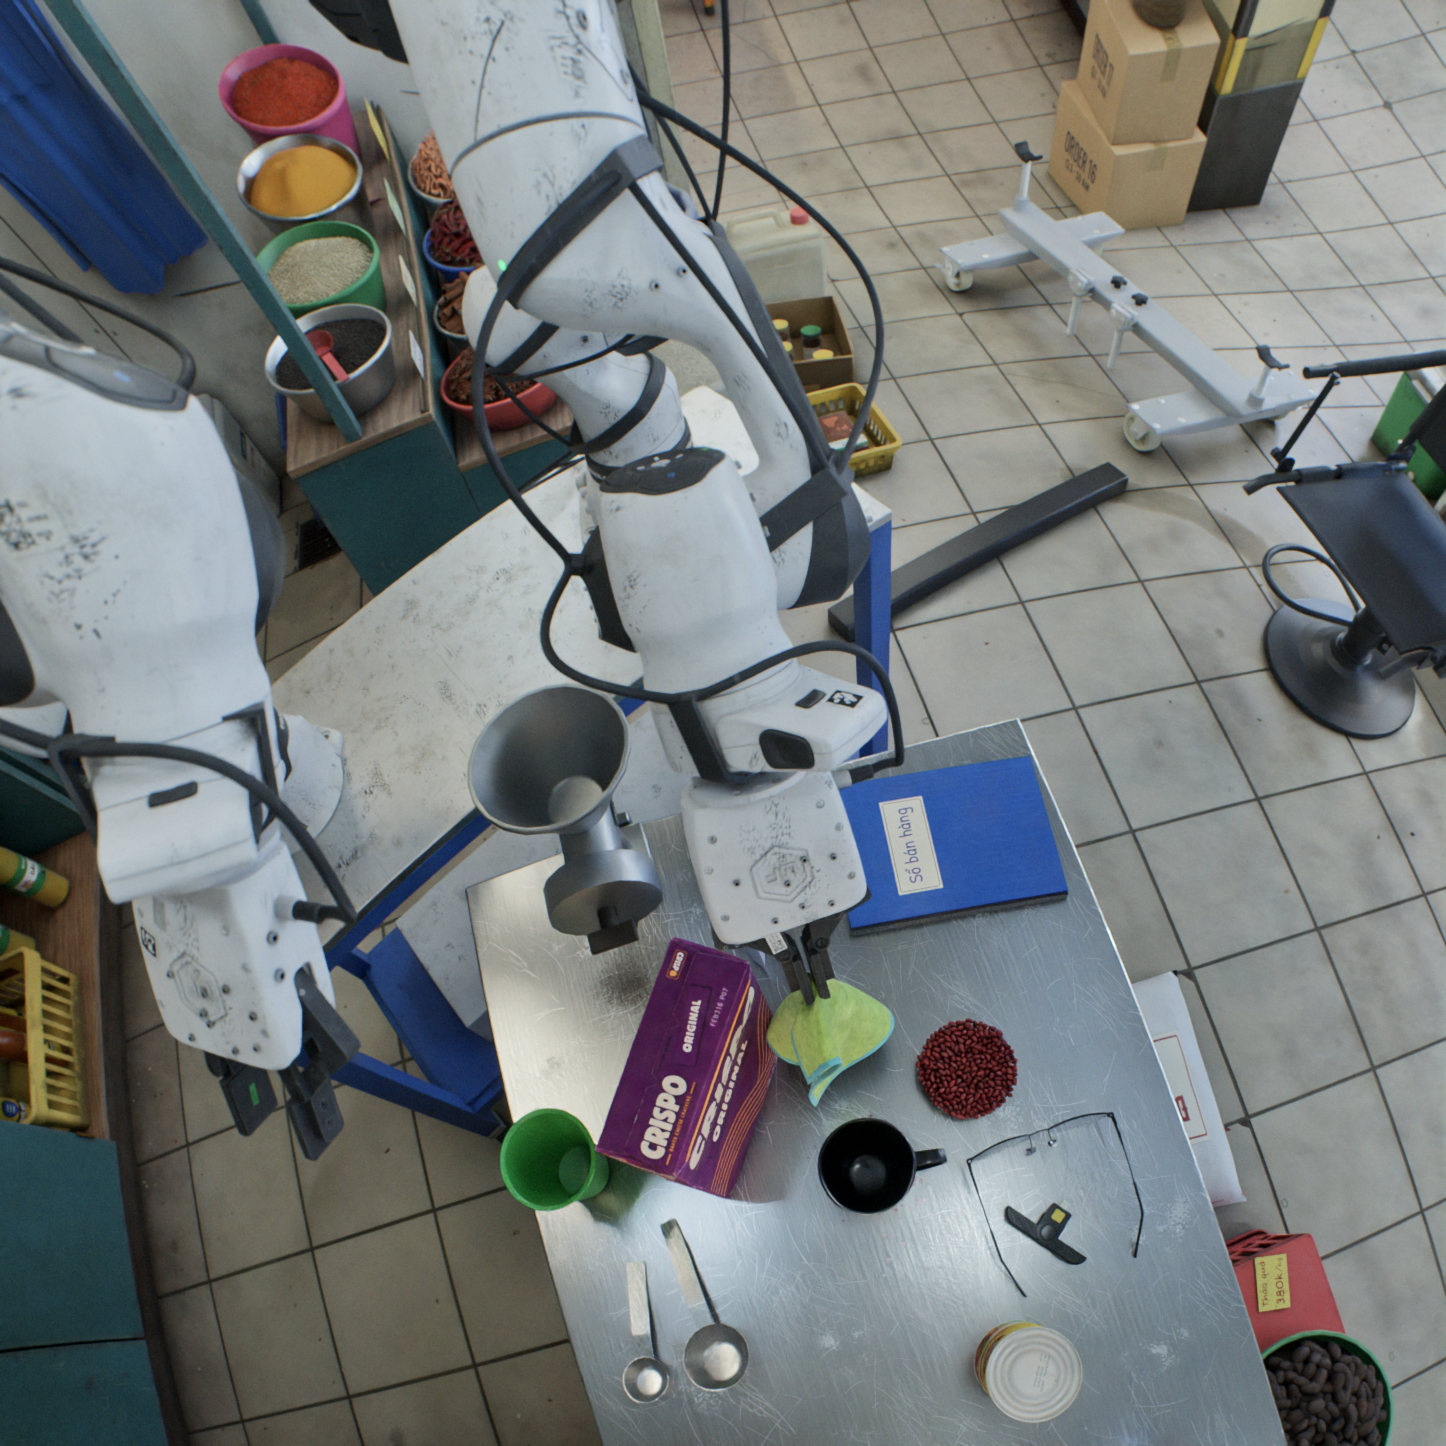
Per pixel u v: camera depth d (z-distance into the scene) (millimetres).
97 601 239
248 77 1299
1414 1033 1724
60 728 563
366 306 1169
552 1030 869
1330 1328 1373
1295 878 1791
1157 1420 798
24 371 209
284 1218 1628
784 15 2594
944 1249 830
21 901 1650
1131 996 880
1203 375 1883
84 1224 1388
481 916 893
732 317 397
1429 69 2548
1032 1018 875
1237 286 2261
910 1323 816
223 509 260
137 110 804
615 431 778
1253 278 2275
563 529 980
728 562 431
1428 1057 1714
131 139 1367
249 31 1333
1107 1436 795
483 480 1419
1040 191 2363
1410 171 2431
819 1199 839
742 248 1840
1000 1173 845
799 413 449
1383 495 1501
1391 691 1869
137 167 1402
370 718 925
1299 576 1966
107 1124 1556
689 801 543
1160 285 2246
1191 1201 840
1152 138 2082
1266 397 1936
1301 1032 1722
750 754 491
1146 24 1927
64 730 565
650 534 412
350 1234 1625
